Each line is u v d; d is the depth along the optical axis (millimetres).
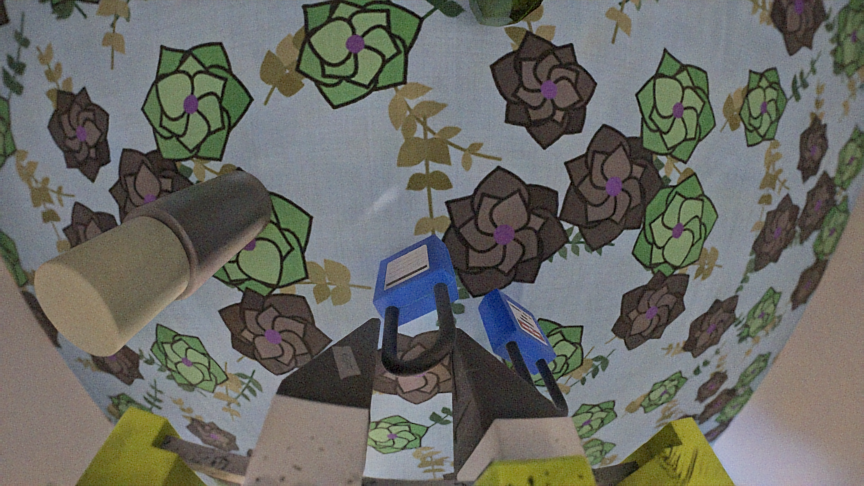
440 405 240
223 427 239
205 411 229
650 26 135
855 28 129
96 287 54
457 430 101
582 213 181
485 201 173
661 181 177
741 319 250
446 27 132
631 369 251
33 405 156
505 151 162
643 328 230
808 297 261
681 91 152
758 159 175
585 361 237
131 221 77
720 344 261
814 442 234
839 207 206
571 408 264
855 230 209
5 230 136
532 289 200
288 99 139
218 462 54
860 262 205
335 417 61
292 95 139
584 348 230
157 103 127
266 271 177
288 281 182
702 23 133
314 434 56
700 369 274
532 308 207
